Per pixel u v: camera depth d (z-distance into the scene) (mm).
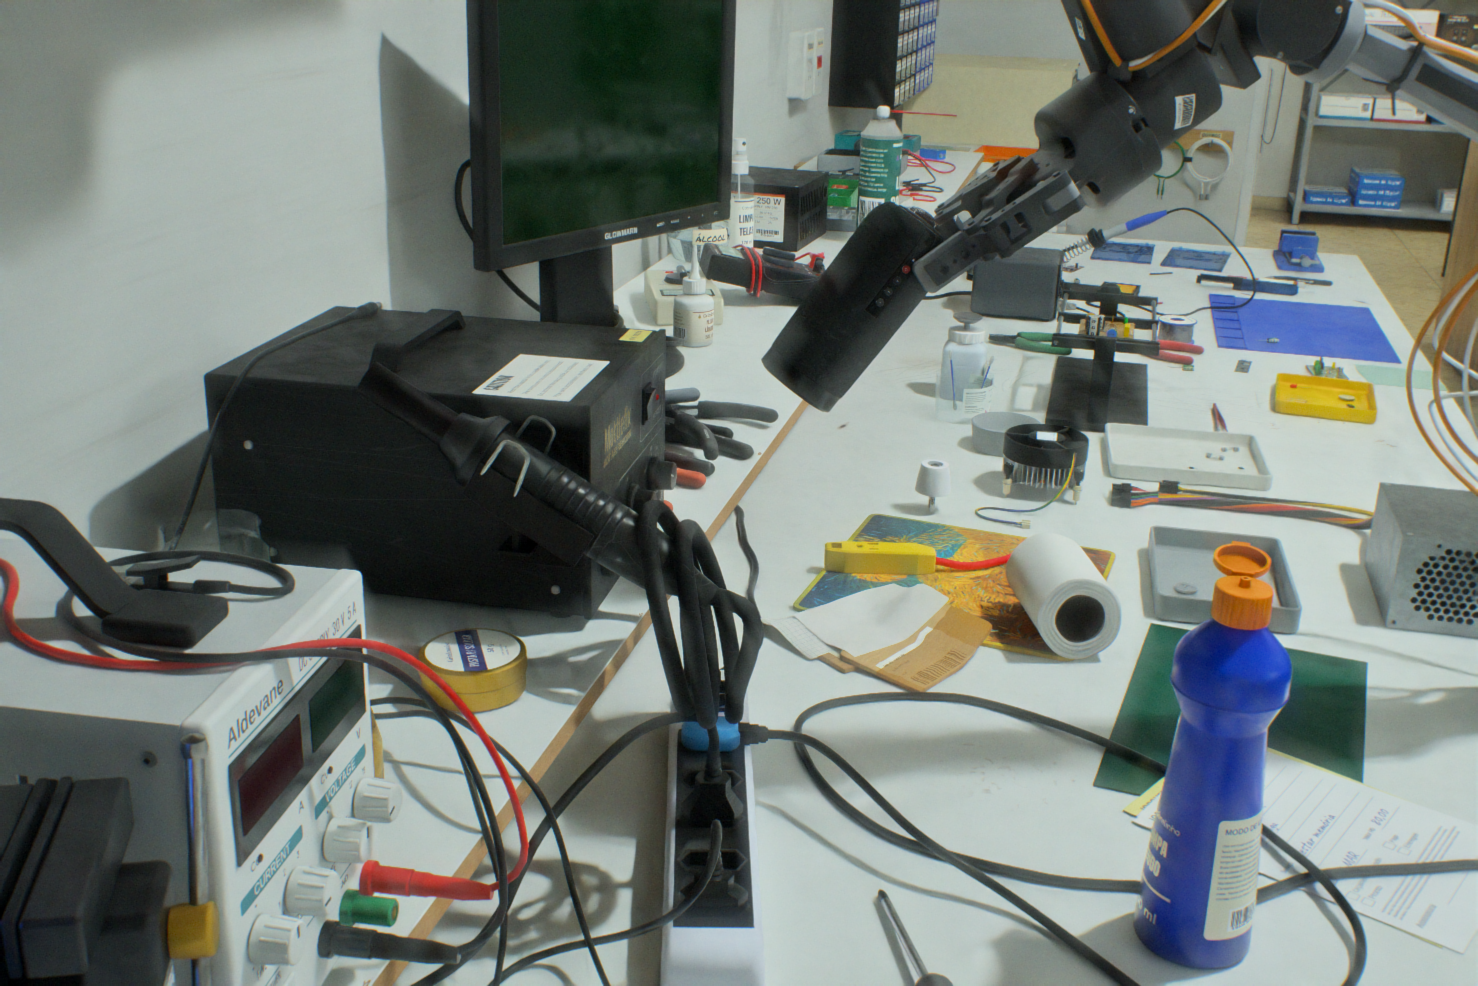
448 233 1411
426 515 932
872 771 1076
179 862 514
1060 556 1262
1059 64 3785
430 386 918
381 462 926
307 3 1127
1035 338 2211
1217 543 1463
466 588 944
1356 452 1779
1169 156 4541
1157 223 4612
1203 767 846
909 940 879
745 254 1761
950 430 1814
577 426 893
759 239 2047
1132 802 1043
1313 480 1683
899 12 3045
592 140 1366
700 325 1558
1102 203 960
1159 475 1658
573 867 957
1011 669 1231
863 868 965
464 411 904
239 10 1042
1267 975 876
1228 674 819
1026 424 1647
